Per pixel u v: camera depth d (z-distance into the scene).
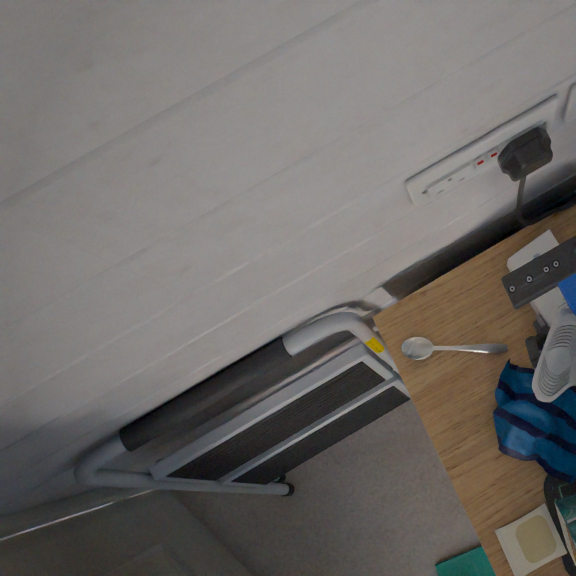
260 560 1.800
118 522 1.509
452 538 1.806
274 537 1.804
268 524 1.807
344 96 0.454
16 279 0.440
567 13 0.524
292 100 0.423
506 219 1.114
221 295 0.688
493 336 1.030
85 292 0.512
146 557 1.496
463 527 1.809
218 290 0.669
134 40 0.305
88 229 0.431
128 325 0.623
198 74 0.351
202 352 0.846
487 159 0.720
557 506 0.963
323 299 0.936
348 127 0.499
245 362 0.984
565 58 0.607
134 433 0.973
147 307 0.608
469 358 1.028
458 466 1.015
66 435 0.856
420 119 0.556
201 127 0.396
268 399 1.171
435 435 1.018
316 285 0.850
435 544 1.805
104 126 0.348
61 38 0.282
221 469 1.293
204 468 1.231
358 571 1.798
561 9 0.512
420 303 1.034
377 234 0.791
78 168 0.368
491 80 0.562
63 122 0.329
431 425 1.019
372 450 1.824
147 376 0.811
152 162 0.402
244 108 0.402
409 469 1.820
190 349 0.805
